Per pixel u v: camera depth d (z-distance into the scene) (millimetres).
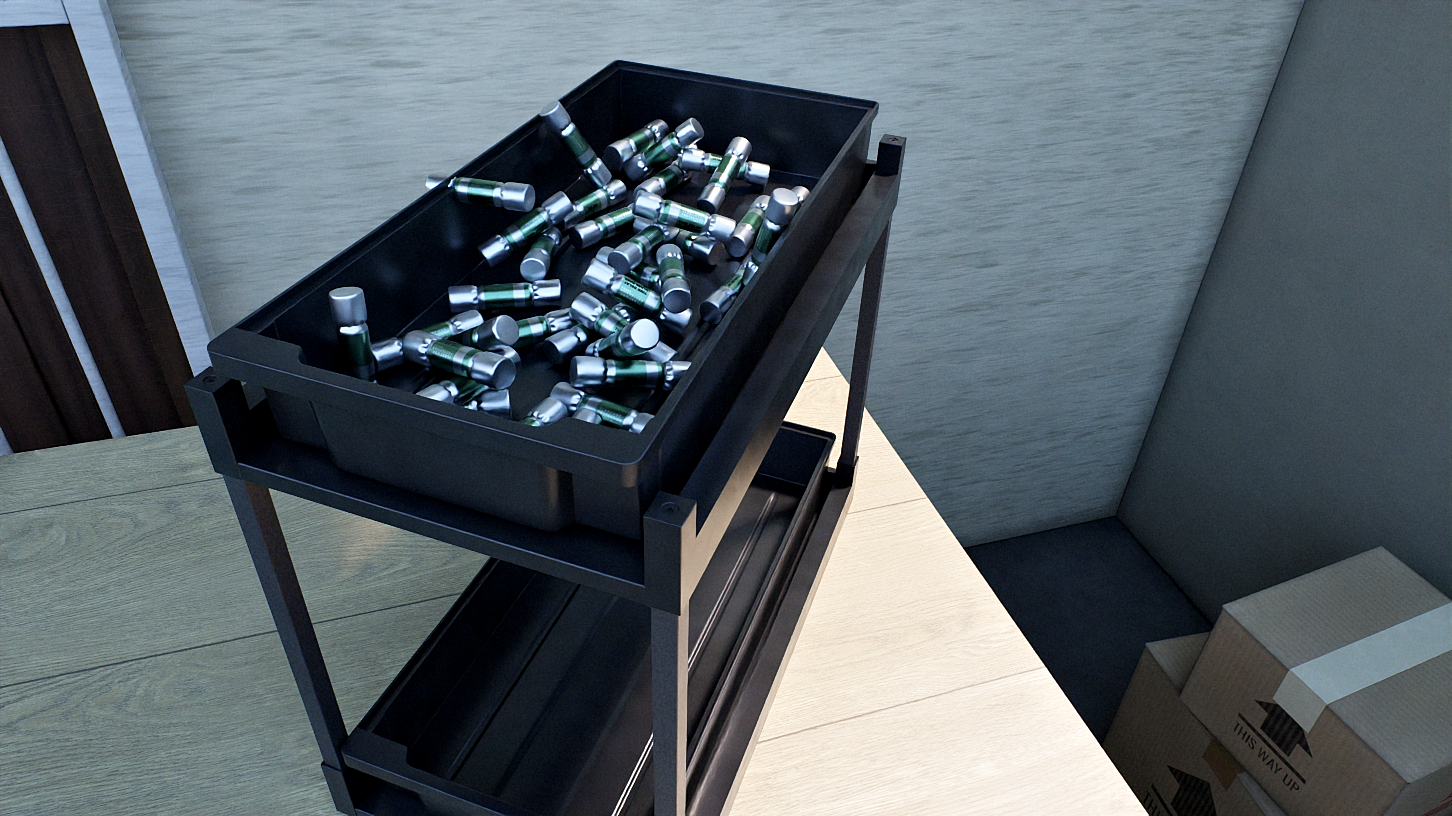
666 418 345
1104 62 1293
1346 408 1363
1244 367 1527
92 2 869
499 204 489
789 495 764
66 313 1027
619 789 564
